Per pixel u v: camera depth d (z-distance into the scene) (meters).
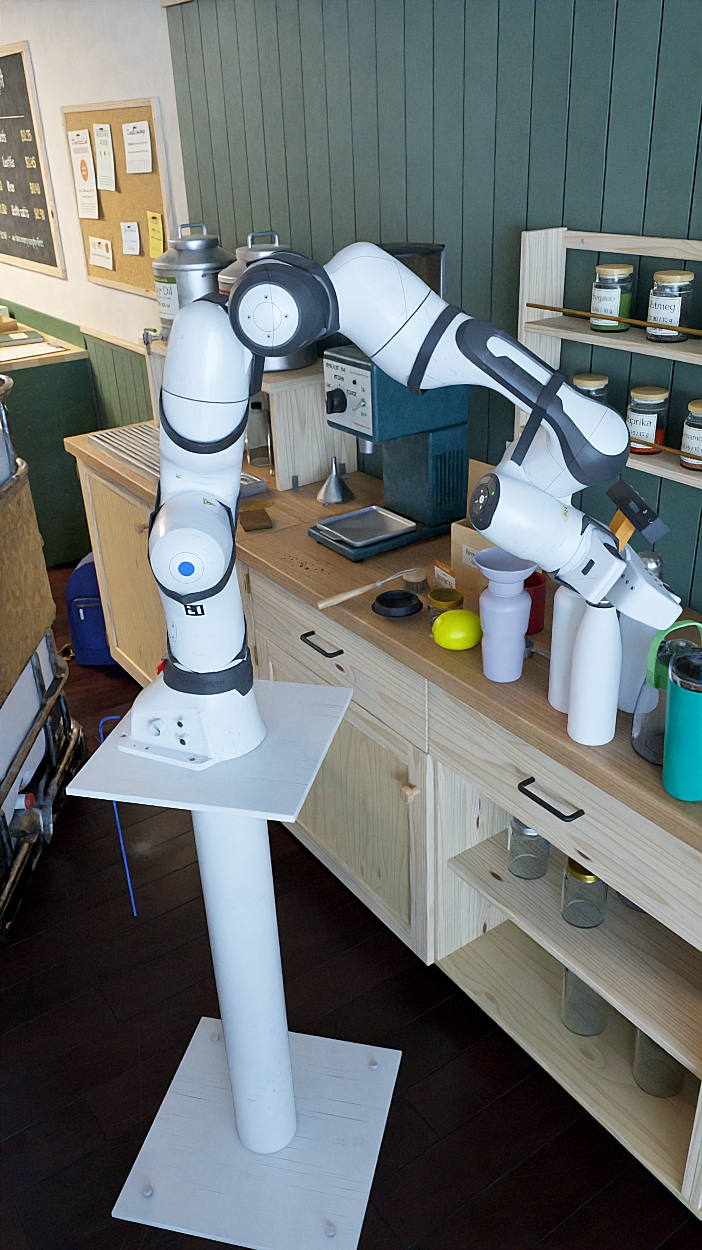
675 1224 1.729
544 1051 1.920
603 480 1.178
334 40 2.233
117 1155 1.885
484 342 1.140
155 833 2.744
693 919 1.406
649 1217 1.742
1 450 2.530
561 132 1.786
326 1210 1.762
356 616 1.895
